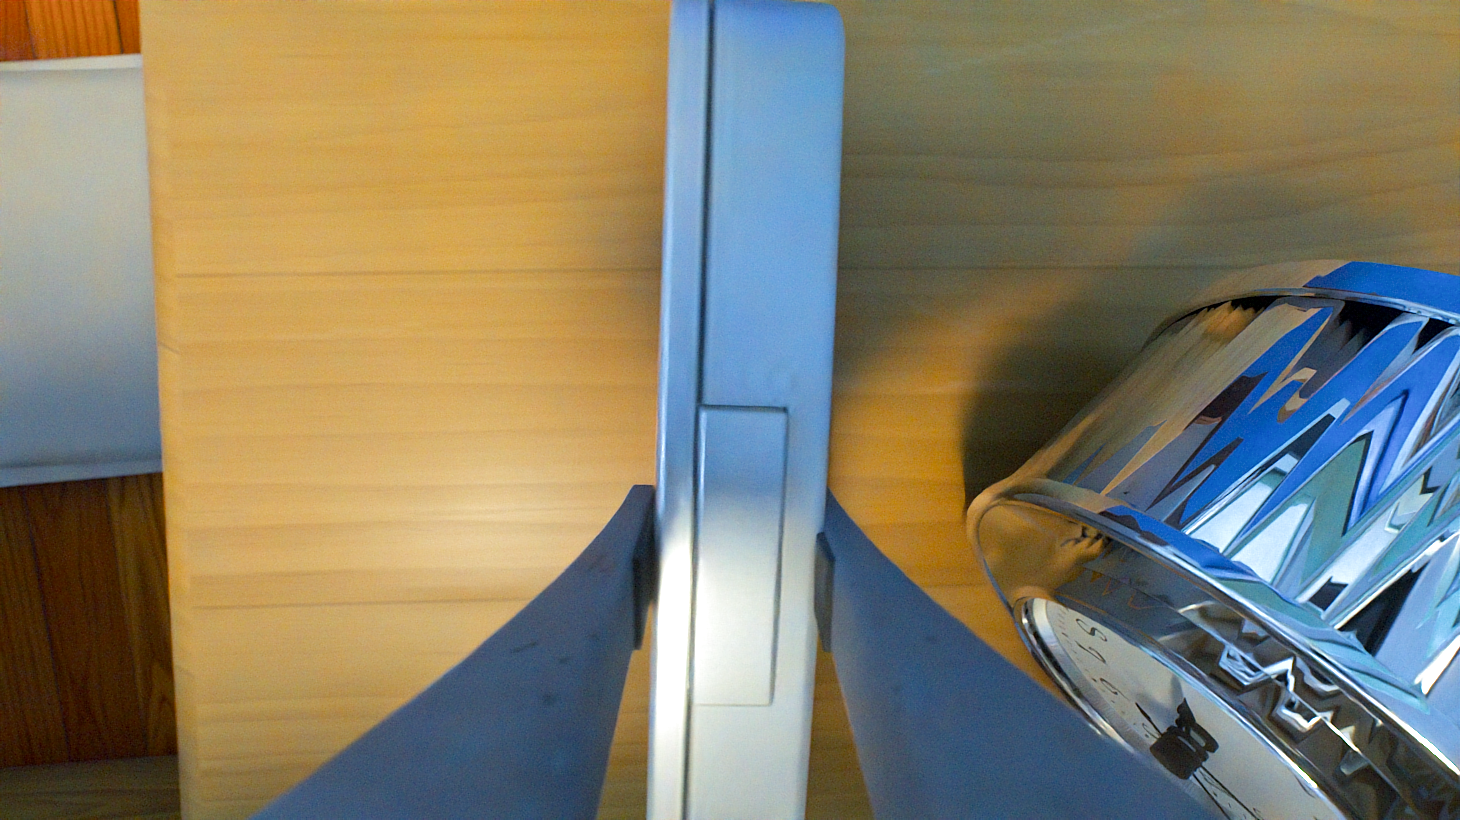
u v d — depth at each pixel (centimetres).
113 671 63.4
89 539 61.8
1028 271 17.9
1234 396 11.9
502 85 16.7
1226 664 11.1
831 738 19.2
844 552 9.9
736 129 10.3
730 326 10.5
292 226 16.8
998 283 17.9
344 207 16.8
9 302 56.1
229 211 16.7
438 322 17.3
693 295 10.4
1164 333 15.1
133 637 63.1
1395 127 17.9
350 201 16.8
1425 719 9.0
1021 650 19.1
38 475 58.0
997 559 17.2
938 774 5.4
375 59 16.5
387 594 18.1
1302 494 10.5
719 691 10.7
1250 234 18.0
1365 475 10.3
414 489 17.8
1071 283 18.0
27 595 62.1
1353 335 11.5
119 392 57.5
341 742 18.5
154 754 64.5
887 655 7.1
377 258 17.0
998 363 18.1
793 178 10.4
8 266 55.8
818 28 10.4
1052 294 18.0
